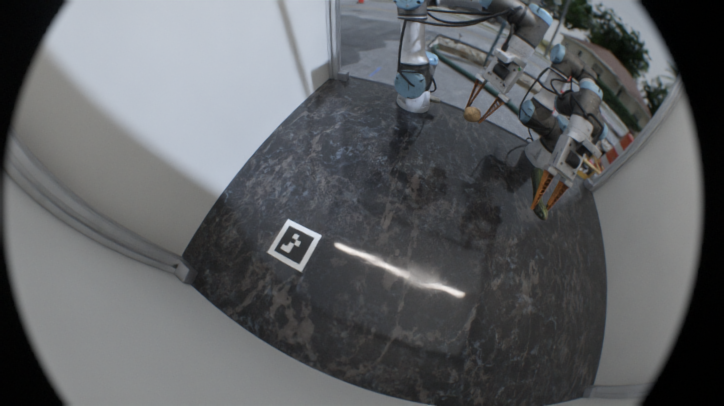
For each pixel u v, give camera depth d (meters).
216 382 0.125
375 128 0.605
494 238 0.432
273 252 0.410
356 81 0.759
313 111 0.646
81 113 0.088
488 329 0.327
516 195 0.498
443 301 0.365
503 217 0.461
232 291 0.363
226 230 0.430
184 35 0.198
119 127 0.168
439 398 0.261
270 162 0.532
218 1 0.208
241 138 0.477
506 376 0.263
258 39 0.361
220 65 0.311
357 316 0.353
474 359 0.297
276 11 0.349
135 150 0.214
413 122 0.628
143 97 0.190
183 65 0.234
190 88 0.275
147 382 0.060
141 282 0.191
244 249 0.410
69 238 0.082
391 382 0.286
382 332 0.337
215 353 0.178
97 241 0.148
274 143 0.569
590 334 0.254
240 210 0.457
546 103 0.402
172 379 0.085
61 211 0.076
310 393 0.200
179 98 0.262
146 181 0.256
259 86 0.451
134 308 0.128
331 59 0.686
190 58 0.239
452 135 0.607
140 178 0.241
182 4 0.151
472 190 0.500
